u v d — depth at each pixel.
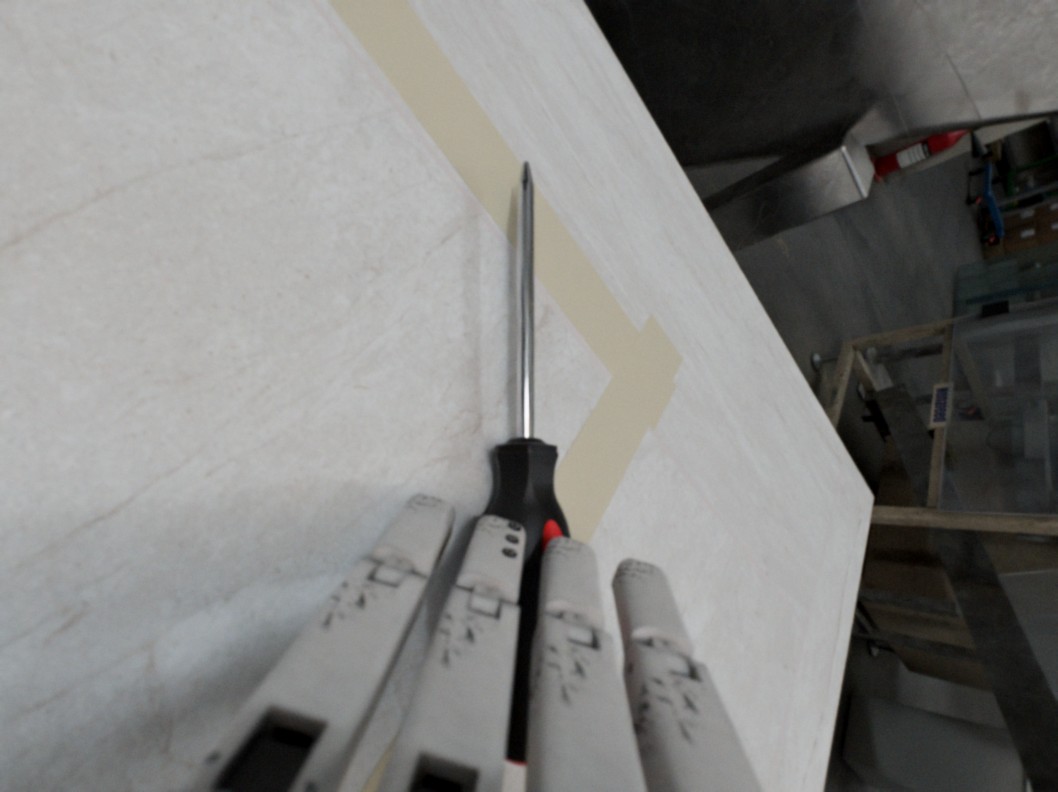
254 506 0.123
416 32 0.172
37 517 0.099
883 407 1.897
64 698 0.098
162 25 0.125
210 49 0.131
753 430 0.276
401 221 0.159
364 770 0.130
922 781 1.611
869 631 1.571
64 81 0.111
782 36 0.292
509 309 0.181
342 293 0.144
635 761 0.068
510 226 0.187
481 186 0.181
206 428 0.119
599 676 0.082
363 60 0.158
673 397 0.235
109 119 0.116
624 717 0.075
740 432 0.267
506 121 0.193
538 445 0.148
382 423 0.146
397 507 0.145
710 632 0.227
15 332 0.101
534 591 0.137
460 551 0.156
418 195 0.164
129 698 0.104
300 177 0.141
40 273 0.105
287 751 0.057
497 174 0.186
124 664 0.104
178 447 0.115
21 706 0.095
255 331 0.128
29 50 0.108
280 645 0.122
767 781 0.238
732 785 0.068
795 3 0.275
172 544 0.112
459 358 0.165
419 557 0.103
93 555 0.104
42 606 0.098
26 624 0.096
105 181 0.113
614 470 0.203
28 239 0.104
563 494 0.184
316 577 0.129
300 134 0.143
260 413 0.126
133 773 0.103
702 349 0.256
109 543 0.105
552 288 0.196
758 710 0.242
